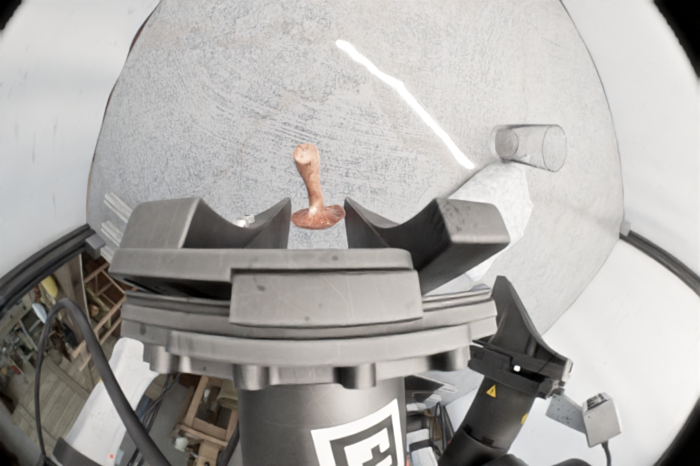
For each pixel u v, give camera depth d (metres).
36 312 0.578
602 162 0.260
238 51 0.199
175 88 0.209
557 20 0.135
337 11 0.182
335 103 0.242
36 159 0.101
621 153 0.234
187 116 0.231
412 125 0.256
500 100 0.232
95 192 0.257
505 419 0.102
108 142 0.223
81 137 0.175
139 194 0.272
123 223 0.291
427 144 0.268
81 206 0.251
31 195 0.113
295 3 0.173
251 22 0.181
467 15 0.173
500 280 0.185
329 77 0.226
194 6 0.152
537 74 0.202
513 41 0.182
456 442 0.121
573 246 0.363
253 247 0.069
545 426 0.327
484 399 0.126
